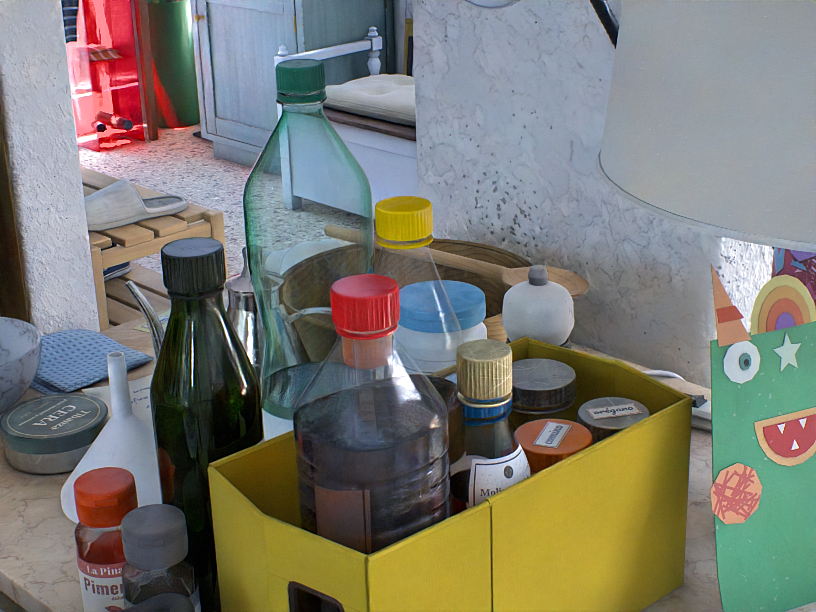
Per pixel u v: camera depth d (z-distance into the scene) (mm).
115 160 5097
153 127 5318
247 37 4701
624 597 895
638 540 889
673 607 916
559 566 839
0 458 1138
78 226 2696
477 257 1339
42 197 2627
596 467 839
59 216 2662
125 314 2987
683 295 1264
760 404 884
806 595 913
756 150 789
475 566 785
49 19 2547
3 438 1116
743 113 789
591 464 834
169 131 5457
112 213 2887
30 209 2615
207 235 2972
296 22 4486
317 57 4417
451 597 779
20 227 2617
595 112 1279
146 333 1372
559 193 1338
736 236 804
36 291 2667
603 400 913
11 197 2600
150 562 827
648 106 847
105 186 3179
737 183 800
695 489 1058
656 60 836
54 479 1102
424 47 1414
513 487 791
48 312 2696
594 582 868
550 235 1361
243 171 4914
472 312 1066
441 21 1387
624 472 860
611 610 889
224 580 846
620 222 1293
